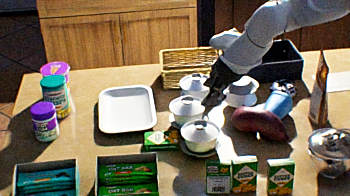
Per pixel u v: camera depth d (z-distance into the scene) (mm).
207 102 1306
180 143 1406
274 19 1077
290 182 1205
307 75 1677
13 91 3442
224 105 1552
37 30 4240
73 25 3029
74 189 1254
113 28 3053
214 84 1298
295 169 1296
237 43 1196
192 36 3121
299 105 1534
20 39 4111
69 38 3069
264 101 1561
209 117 1503
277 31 1091
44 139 1432
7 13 4571
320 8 988
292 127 1444
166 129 1463
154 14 3028
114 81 1701
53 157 1380
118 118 1515
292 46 1708
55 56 3123
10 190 1279
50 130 1423
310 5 1001
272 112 1424
